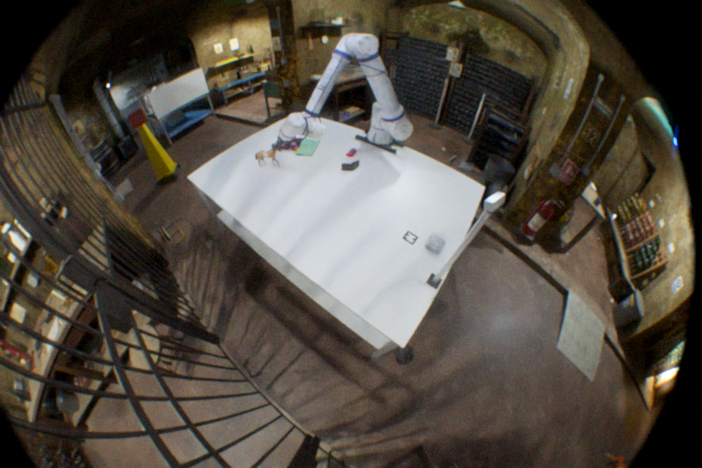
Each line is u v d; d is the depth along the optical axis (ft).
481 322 4.942
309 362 4.703
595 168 2.472
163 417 3.694
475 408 3.792
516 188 6.044
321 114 9.430
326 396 4.283
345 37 2.424
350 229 3.543
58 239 1.077
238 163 4.765
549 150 3.546
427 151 8.626
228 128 11.406
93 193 2.978
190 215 7.355
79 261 1.273
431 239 3.308
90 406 3.177
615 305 3.986
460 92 8.094
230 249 6.420
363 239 3.432
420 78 9.160
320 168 4.444
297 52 6.330
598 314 4.066
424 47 8.122
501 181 6.355
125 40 4.358
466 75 8.023
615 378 2.504
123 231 4.230
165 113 9.413
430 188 4.068
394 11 7.111
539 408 3.323
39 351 1.464
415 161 4.575
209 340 4.322
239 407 4.095
